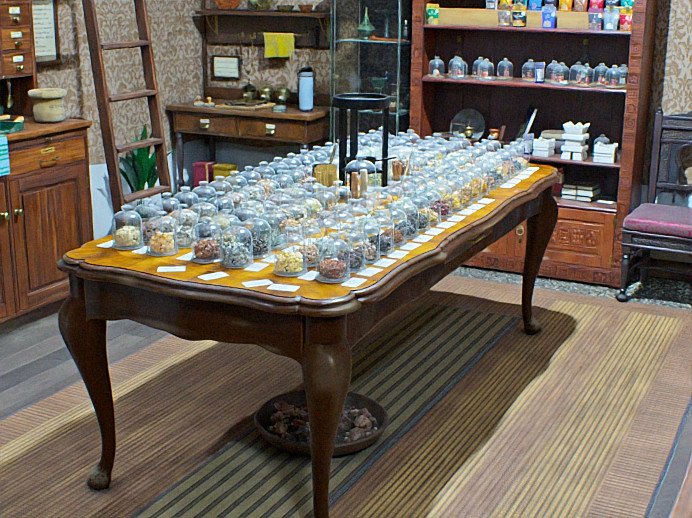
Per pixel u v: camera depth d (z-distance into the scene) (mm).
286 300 2496
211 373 3991
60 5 5133
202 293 2592
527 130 5299
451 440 3427
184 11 6102
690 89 5015
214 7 6227
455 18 5299
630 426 3541
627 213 5029
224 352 4216
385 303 2851
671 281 5300
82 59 5340
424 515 2943
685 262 5283
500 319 4644
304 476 3161
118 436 3432
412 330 4489
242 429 3497
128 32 5646
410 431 3493
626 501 3025
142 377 3943
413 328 4515
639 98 4885
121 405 3682
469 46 5514
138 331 4470
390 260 2832
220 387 3855
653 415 3631
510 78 5288
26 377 3943
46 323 4560
